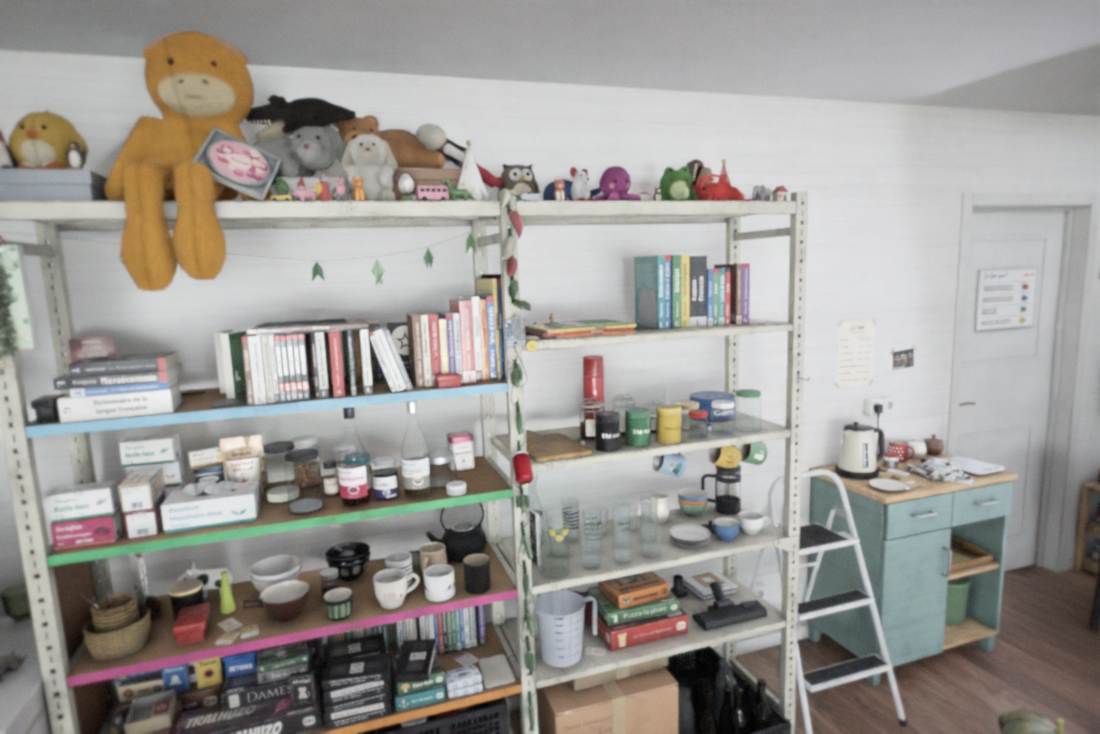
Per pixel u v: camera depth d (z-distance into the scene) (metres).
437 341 1.869
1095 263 3.456
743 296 2.190
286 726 1.821
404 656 2.002
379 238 2.267
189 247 1.463
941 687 2.745
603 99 2.460
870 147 2.886
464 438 2.122
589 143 2.466
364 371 1.769
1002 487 2.810
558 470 2.608
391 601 1.869
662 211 1.957
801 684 2.430
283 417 2.245
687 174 2.018
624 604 2.228
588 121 2.453
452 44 1.950
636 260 2.214
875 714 2.597
